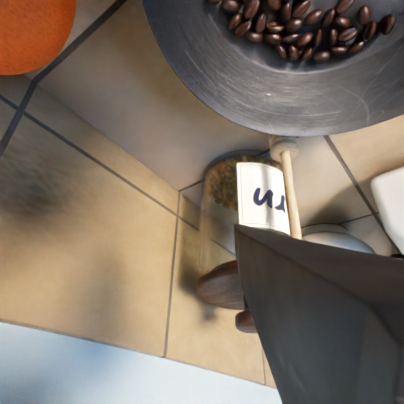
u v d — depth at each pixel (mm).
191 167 300
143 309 241
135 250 254
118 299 226
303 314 55
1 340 172
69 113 247
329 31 196
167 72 223
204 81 192
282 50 201
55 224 207
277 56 210
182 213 321
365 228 379
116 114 253
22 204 195
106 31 203
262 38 197
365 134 264
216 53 197
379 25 196
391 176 278
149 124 260
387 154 282
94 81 231
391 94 201
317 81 216
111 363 215
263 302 78
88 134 255
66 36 161
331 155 284
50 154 222
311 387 56
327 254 59
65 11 151
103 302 216
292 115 213
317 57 205
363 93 208
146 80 228
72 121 247
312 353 53
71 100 245
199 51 188
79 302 203
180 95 237
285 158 239
